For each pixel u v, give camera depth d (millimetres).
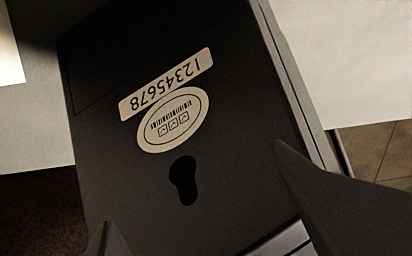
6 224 617
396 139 1714
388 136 1697
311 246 205
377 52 327
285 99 212
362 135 1667
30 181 644
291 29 303
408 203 116
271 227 197
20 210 626
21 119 299
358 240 112
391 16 313
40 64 281
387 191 122
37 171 651
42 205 631
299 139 204
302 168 146
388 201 119
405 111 364
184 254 206
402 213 114
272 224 197
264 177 204
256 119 214
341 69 329
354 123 360
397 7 310
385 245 108
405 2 309
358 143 1686
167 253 209
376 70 336
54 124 306
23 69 281
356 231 115
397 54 332
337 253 113
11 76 281
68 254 613
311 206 129
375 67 334
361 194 125
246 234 199
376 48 325
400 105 360
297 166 147
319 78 329
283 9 294
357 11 305
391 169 1801
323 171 140
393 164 1787
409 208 114
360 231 114
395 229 111
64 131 311
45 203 633
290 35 305
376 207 119
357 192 126
